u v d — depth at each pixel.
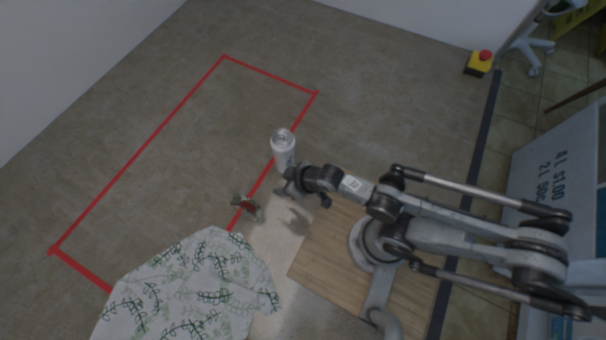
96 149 0.841
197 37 1.068
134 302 0.646
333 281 0.654
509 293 0.353
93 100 0.929
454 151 0.828
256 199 0.763
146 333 0.611
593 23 2.230
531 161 1.416
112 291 0.653
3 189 0.783
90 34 0.883
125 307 0.642
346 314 0.634
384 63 0.997
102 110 0.909
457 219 0.379
